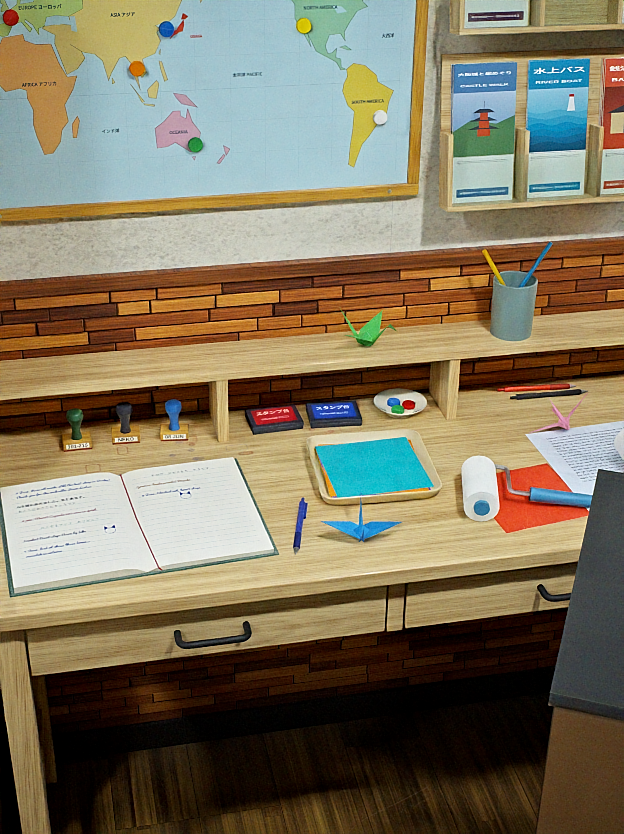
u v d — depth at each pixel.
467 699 2.593
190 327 2.063
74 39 1.802
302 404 2.167
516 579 1.843
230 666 2.427
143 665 2.380
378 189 2.003
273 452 2.031
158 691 2.419
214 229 1.995
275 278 2.043
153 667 2.390
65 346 2.035
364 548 1.808
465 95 1.936
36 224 1.931
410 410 2.143
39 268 1.967
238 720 2.491
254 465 1.997
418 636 2.488
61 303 1.993
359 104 1.937
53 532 1.811
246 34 1.849
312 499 1.915
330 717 2.538
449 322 2.157
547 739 2.515
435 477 1.943
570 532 1.848
